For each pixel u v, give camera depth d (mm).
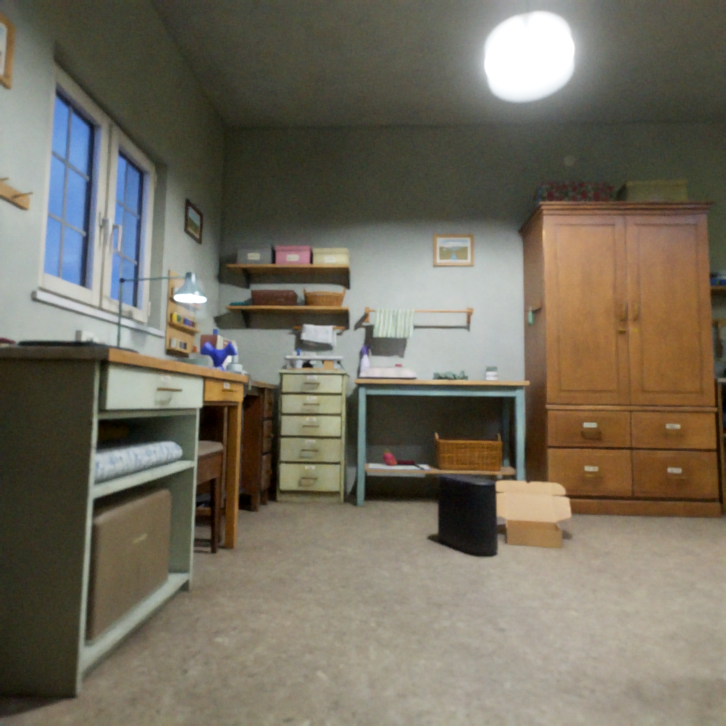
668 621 1550
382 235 3812
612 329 3167
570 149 3798
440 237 3781
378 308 3767
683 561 2163
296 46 3036
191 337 3284
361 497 3213
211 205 3663
